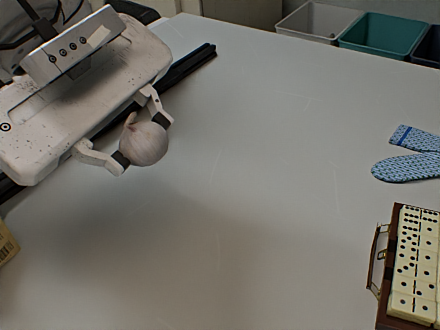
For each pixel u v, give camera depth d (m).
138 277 0.558
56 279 0.557
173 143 0.782
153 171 0.722
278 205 0.658
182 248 0.595
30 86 0.376
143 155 0.398
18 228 0.625
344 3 2.198
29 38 0.380
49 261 0.579
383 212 0.645
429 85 0.939
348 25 1.998
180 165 0.734
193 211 0.649
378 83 0.947
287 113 0.857
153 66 0.443
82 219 0.638
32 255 0.587
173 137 0.797
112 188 0.690
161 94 0.917
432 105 0.876
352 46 1.852
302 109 0.868
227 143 0.781
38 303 0.530
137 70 0.432
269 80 0.961
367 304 0.526
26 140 0.358
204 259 0.580
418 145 0.757
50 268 0.570
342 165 0.731
